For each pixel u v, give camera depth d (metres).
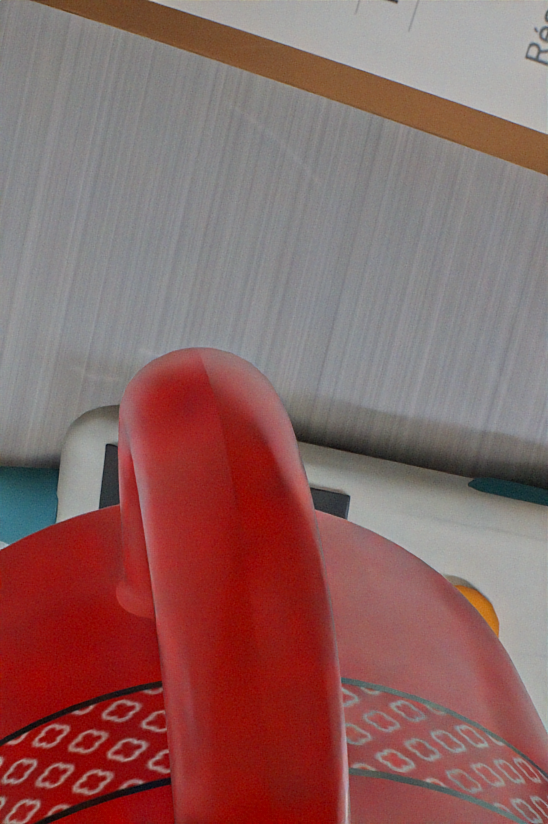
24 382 0.465
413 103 0.411
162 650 0.146
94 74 0.441
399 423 0.432
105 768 0.174
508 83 0.401
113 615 0.195
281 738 0.142
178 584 0.145
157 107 0.437
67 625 0.197
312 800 0.143
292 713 0.142
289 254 0.433
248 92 0.428
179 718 0.144
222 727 0.142
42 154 0.450
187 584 0.144
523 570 0.404
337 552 0.210
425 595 0.212
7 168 0.454
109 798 0.170
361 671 0.187
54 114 0.447
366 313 0.429
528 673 0.408
